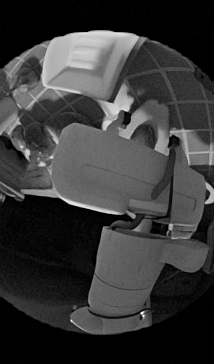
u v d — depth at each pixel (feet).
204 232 11.952
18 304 2.689
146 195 0.408
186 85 0.328
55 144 0.726
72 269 19.957
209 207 6.790
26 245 22.605
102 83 0.391
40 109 0.700
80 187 0.347
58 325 2.471
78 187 0.343
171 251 0.288
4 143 1.192
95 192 0.348
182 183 0.444
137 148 0.420
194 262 0.193
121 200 0.352
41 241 27.169
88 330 0.217
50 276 12.106
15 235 22.131
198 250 0.199
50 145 0.705
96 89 0.394
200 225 10.273
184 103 0.418
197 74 0.215
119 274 0.303
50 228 29.642
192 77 0.266
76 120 0.592
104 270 0.336
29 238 24.788
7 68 0.316
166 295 10.788
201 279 8.364
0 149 1.151
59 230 31.702
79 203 0.327
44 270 13.339
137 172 0.406
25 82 0.402
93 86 0.393
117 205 0.336
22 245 20.663
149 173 0.415
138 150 0.420
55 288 9.146
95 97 0.405
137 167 0.409
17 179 1.328
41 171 1.633
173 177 0.412
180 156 0.525
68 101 0.616
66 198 0.324
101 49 0.261
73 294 9.195
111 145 0.401
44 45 0.233
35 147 0.680
